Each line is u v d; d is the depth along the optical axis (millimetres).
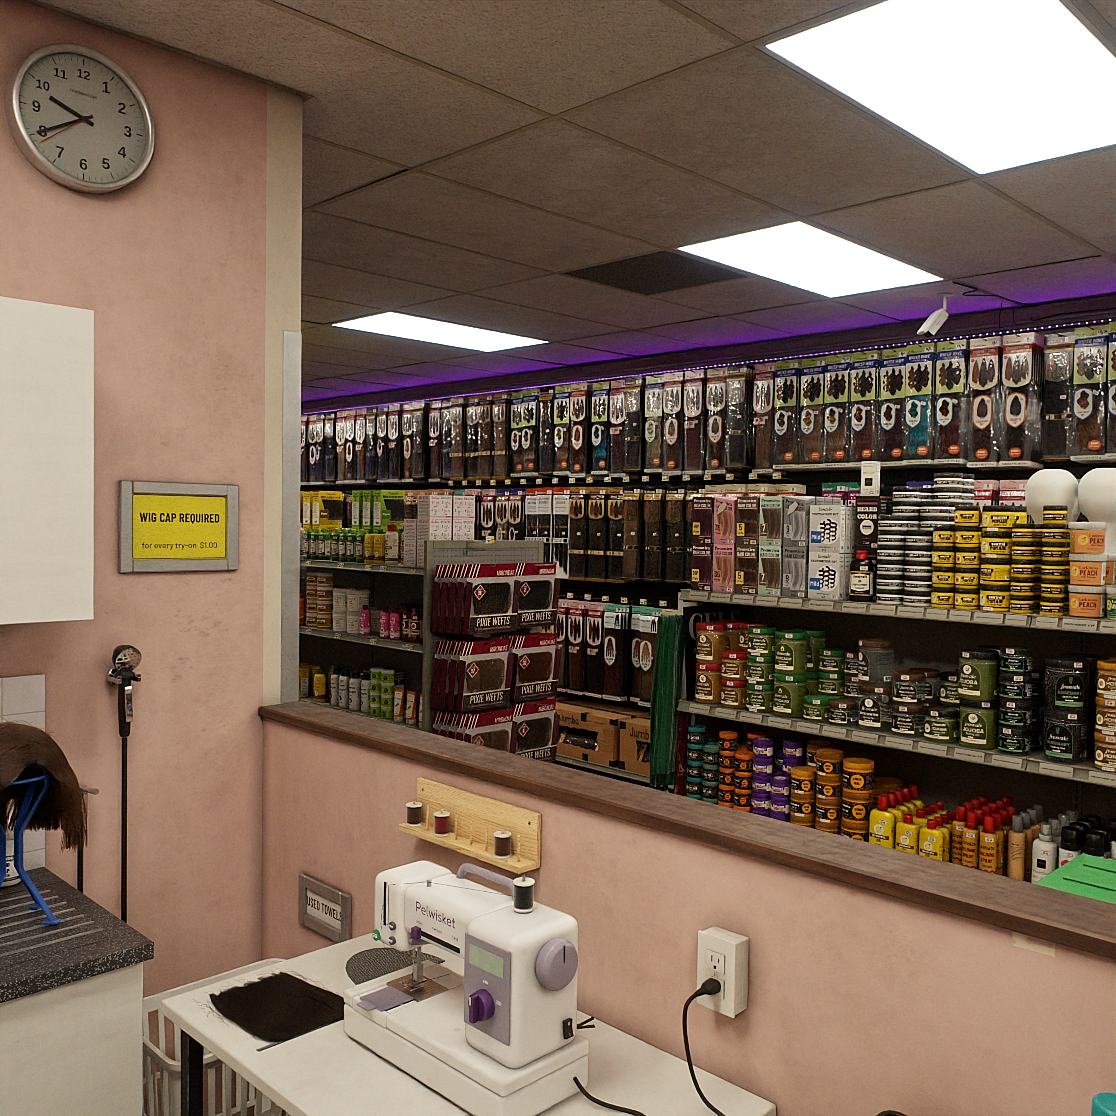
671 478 6611
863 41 2301
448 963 2027
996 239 3869
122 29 2300
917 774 3519
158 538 2410
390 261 4331
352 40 2337
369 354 6818
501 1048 1486
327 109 2733
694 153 3013
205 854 2525
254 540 2589
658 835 1712
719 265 4301
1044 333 5006
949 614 3014
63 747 2281
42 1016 1749
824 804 3325
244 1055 1668
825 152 2989
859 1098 1459
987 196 3374
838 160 3053
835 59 2392
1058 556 2804
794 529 3385
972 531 2966
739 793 3552
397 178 3268
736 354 6241
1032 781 3252
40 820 2043
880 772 3615
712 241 3947
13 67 2163
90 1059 1808
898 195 3356
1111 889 1598
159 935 2450
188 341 2451
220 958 2563
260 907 2636
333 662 6042
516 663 5005
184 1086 1858
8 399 1891
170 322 2418
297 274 2649
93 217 2287
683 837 1675
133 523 2367
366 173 3252
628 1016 1763
